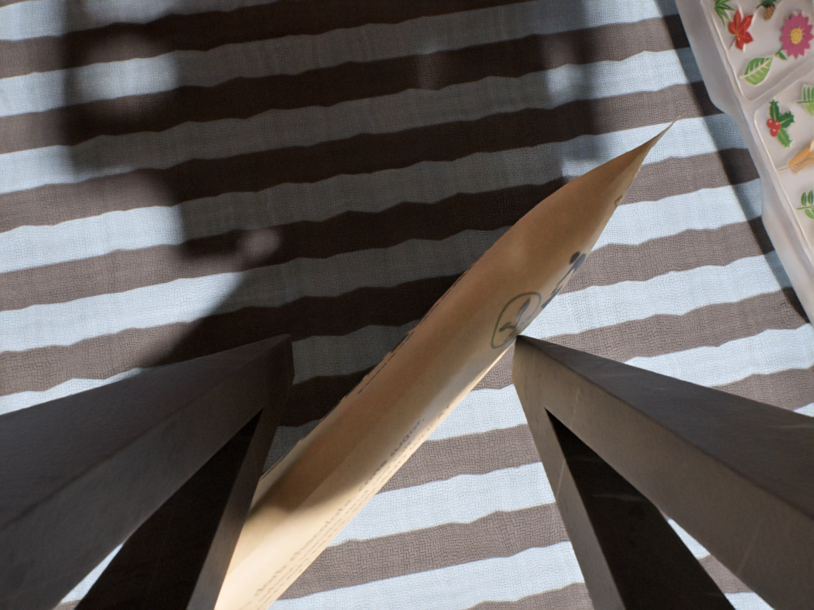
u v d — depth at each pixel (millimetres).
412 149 156
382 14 160
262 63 156
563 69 161
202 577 71
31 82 153
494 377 150
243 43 157
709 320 154
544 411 93
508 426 148
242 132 154
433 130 157
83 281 147
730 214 158
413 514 145
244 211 151
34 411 59
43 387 144
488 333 93
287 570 91
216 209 151
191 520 76
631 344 153
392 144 156
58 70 153
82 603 68
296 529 86
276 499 86
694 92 162
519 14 162
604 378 75
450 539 145
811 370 154
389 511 145
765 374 153
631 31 163
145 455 55
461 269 153
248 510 88
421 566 143
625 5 164
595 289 154
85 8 156
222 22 157
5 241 148
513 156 157
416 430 94
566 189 97
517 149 157
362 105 156
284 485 87
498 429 148
